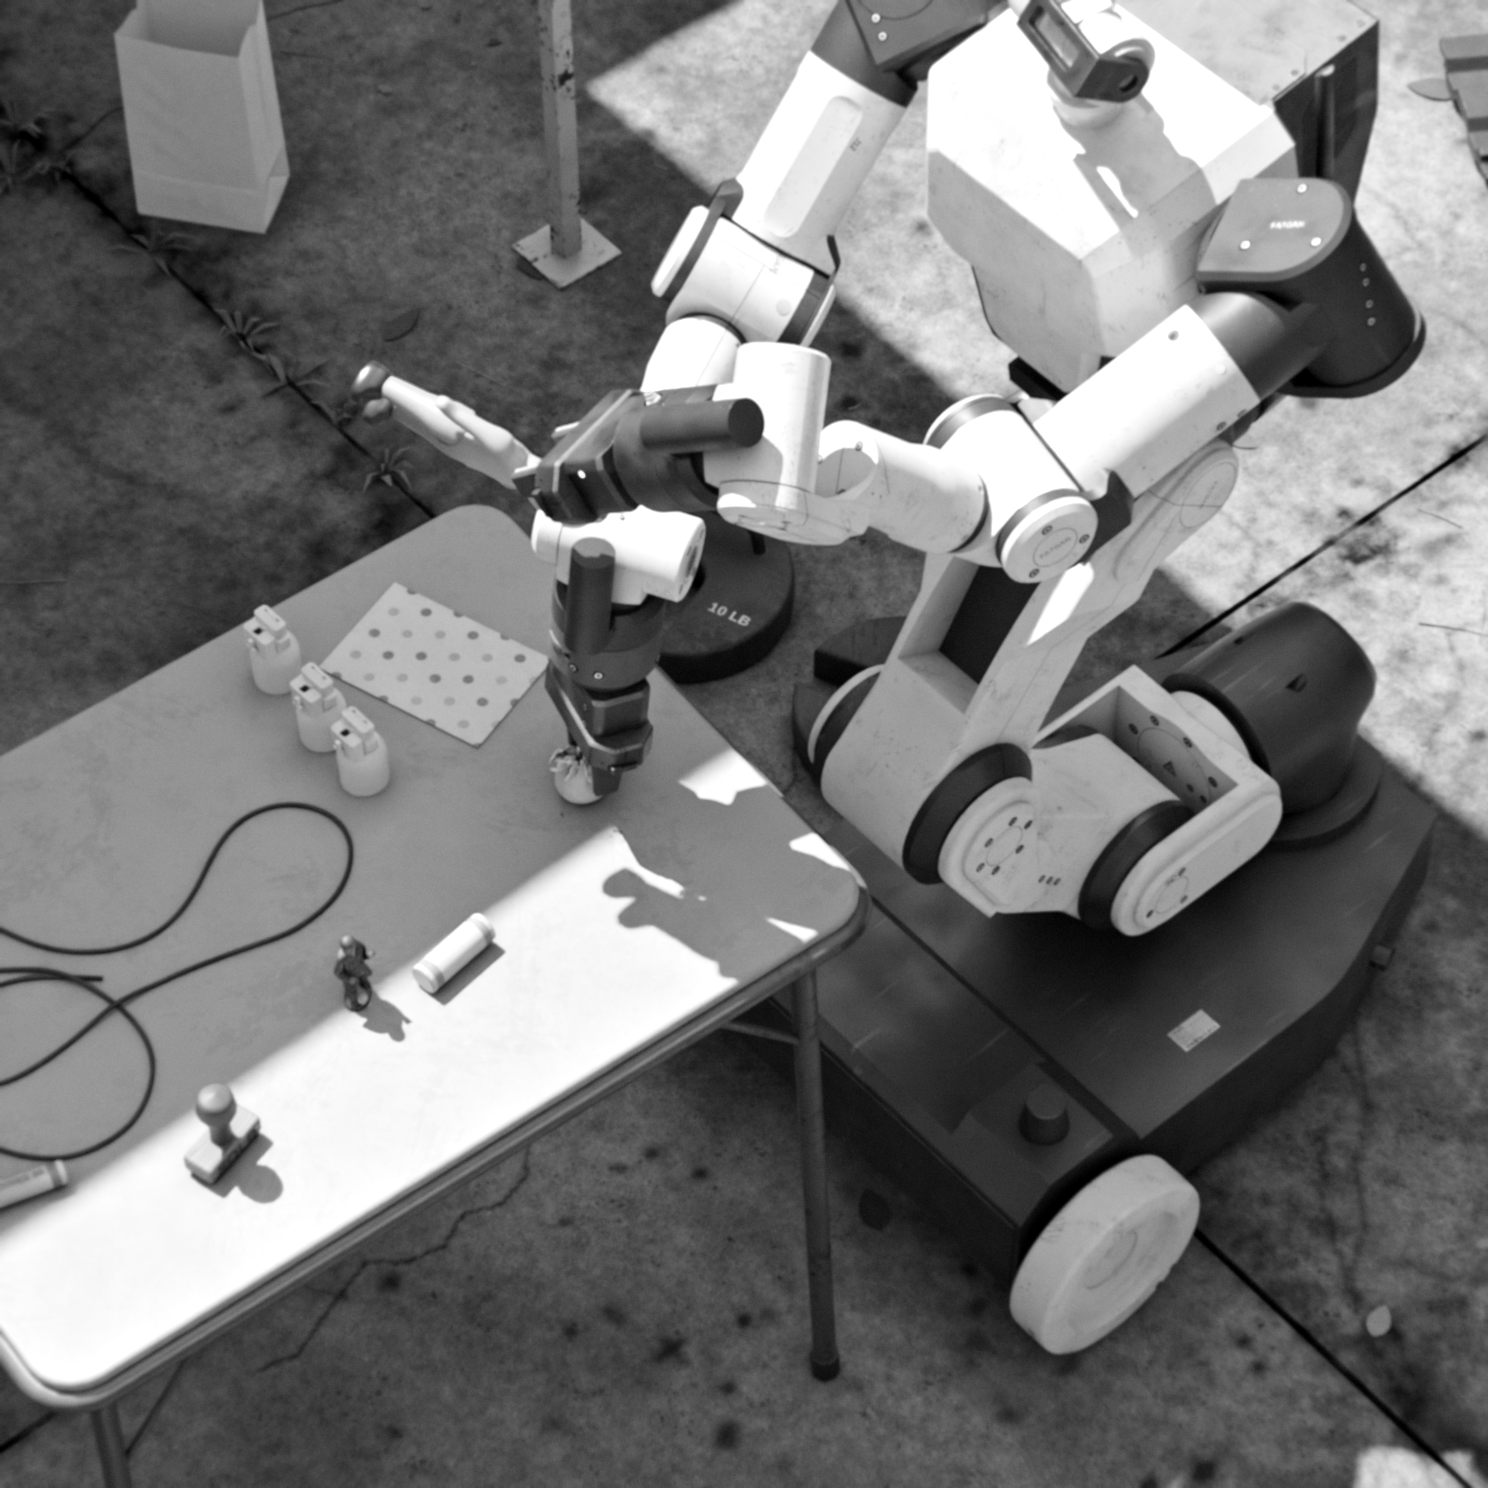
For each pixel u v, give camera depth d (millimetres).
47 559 4634
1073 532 3160
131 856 3475
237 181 4885
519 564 3669
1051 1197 3897
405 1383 3997
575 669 3367
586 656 3353
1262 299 3163
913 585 4606
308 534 4655
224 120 4814
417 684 3583
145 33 4858
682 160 5016
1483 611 4580
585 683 3374
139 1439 3334
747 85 5096
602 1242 4092
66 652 4552
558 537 3294
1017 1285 3910
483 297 4878
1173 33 3297
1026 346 3433
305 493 4692
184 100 4803
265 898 3448
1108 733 4129
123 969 3405
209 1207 3265
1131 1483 3929
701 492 3032
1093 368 3380
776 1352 4016
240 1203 3268
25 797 3513
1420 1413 3973
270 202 4948
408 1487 3929
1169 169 3223
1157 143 3239
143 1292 3219
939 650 3714
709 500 3038
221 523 4665
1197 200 3219
